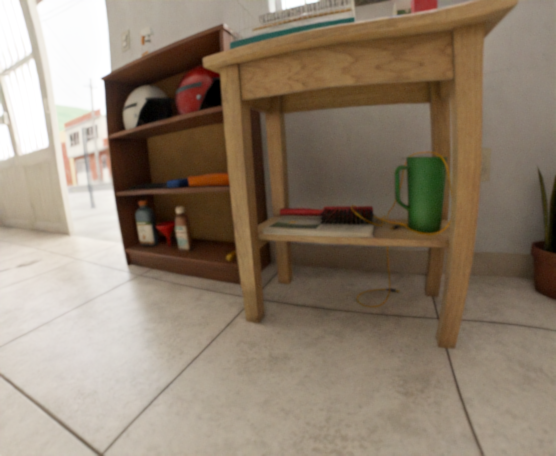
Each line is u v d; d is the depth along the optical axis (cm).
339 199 99.0
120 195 111.5
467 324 58.8
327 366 53.1
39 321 71.5
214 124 111.1
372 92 71.5
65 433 38.2
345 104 75.4
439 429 35.2
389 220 73.2
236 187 64.6
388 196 91.6
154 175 131.3
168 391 47.4
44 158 185.7
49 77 165.5
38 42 158.0
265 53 53.0
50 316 74.4
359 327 65.6
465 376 43.9
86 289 94.4
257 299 70.6
